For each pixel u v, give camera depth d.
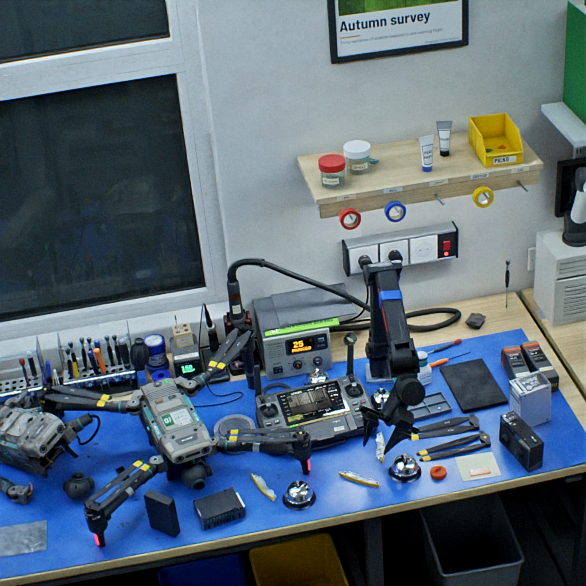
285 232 3.150
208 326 3.161
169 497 2.616
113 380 3.094
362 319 3.353
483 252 3.333
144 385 3.131
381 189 2.845
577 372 3.083
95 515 2.573
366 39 2.865
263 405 2.952
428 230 3.212
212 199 3.129
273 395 2.977
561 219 3.327
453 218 3.243
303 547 3.404
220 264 3.253
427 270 3.326
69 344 3.049
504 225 3.295
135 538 2.669
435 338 3.260
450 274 3.353
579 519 2.987
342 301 3.196
